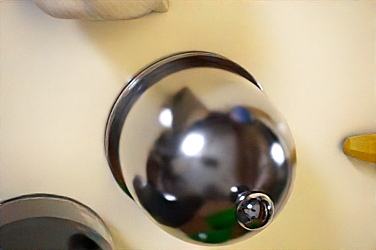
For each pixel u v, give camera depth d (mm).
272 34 243
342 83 266
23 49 209
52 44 212
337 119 274
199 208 185
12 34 206
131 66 227
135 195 207
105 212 249
